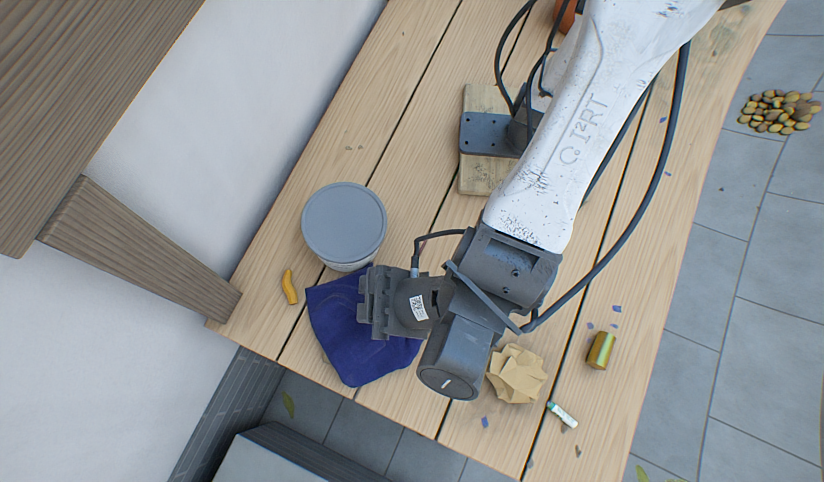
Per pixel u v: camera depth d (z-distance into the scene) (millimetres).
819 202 1556
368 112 742
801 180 1580
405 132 731
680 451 1332
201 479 1024
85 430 501
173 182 465
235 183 592
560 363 630
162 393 653
